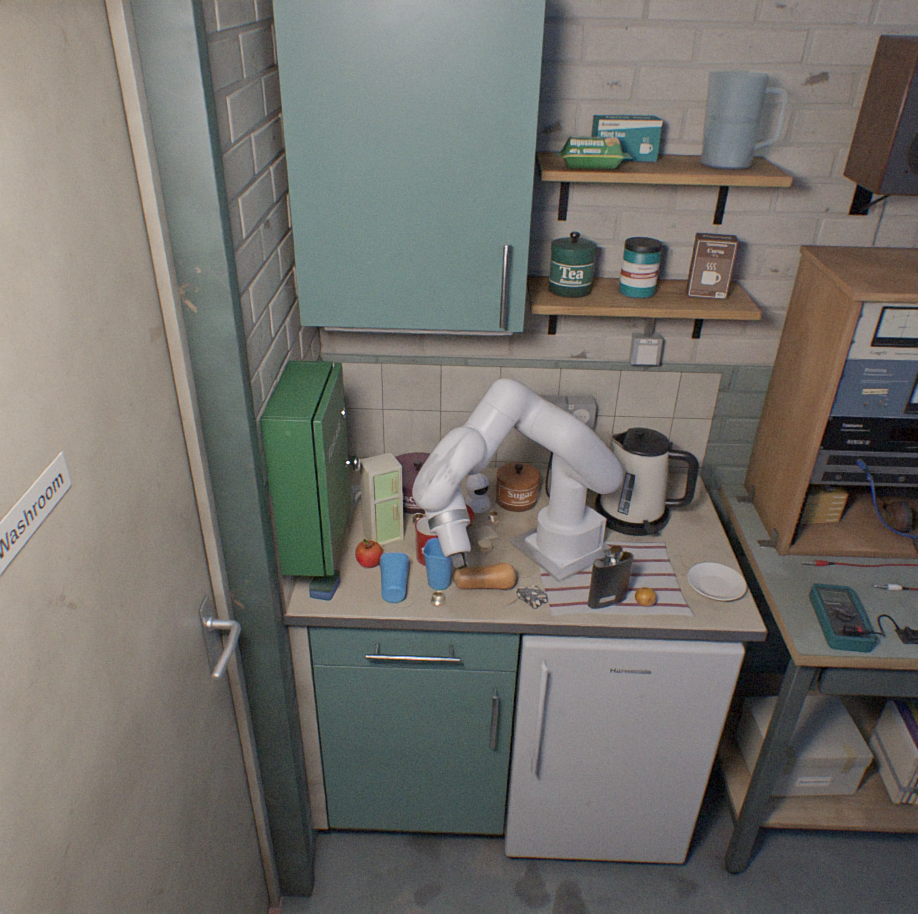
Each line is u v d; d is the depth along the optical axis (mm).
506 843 2071
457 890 2060
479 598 1715
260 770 1779
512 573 1712
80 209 932
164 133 1079
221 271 1178
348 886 2064
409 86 1404
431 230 1536
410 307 1619
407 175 1484
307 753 1936
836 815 2064
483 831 2081
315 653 1762
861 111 1605
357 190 1501
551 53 1641
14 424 810
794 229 1812
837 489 1959
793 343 1857
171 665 1272
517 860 2132
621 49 1635
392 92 1410
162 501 1212
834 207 1783
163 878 1266
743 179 1566
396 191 1499
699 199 1784
